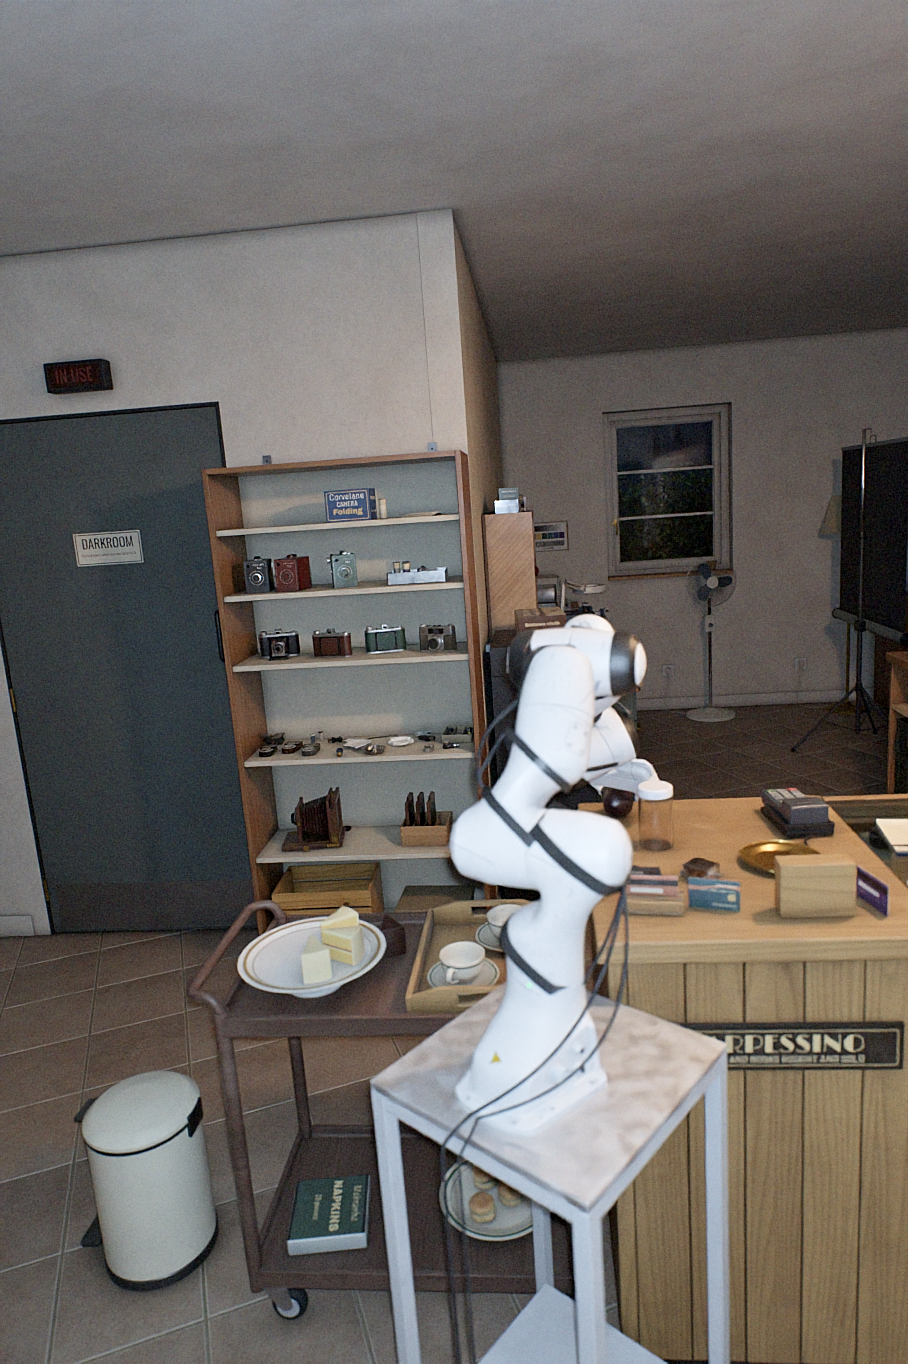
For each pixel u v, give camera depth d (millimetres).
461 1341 1708
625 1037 1303
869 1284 1495
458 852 1191
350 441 3052
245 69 1886
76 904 3524
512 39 1841
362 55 1863
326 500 2881
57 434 3144
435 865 3320
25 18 1643
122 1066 2655
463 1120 1137
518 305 4369
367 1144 2082
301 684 3223
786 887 1415
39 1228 2059
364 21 1734
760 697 6407
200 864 3439
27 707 3370
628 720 1701
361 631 3162
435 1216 1857
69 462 3161
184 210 2711
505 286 3962
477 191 2726
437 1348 1697
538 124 2269
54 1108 2484
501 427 6197
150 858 3453
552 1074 1155
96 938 3498
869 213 3245
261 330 3003
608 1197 1037
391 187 2641
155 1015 2919
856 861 1619
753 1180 1473
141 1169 1817
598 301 4406
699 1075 1208
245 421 3071
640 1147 1088
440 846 3062
